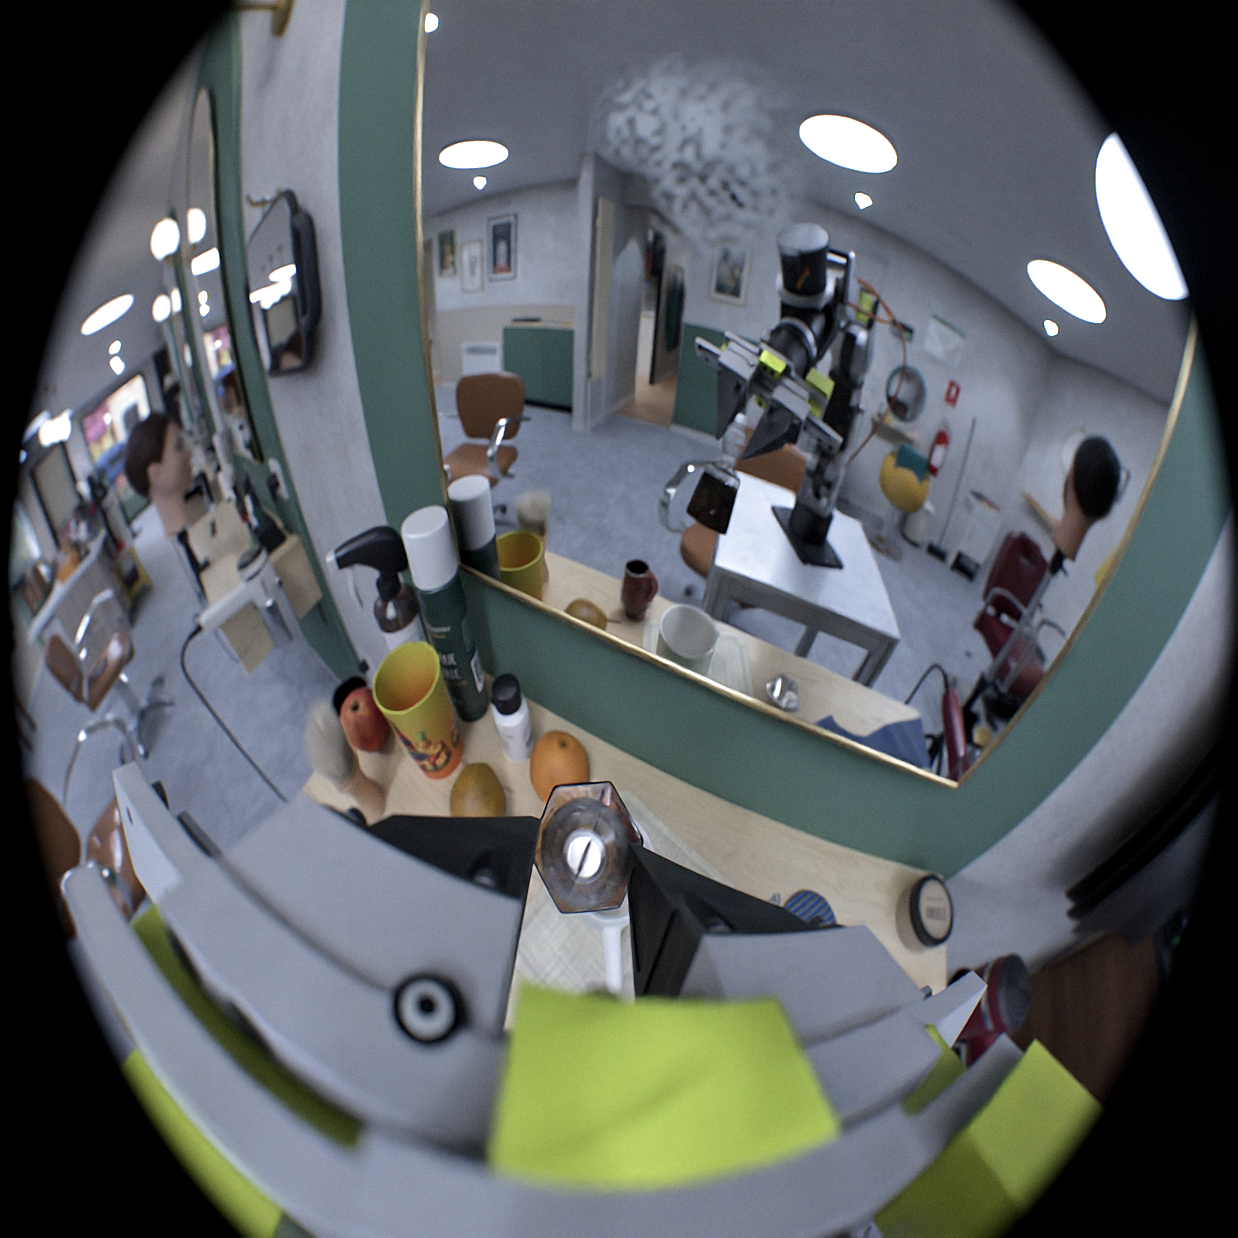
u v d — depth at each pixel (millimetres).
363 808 309
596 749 435
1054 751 167
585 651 371
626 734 417
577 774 354
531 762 361
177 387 1368
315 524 625
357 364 302
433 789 370
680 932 57
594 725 437
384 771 371
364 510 480
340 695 462
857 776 298
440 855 51
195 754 866
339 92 122
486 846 65
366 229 209
